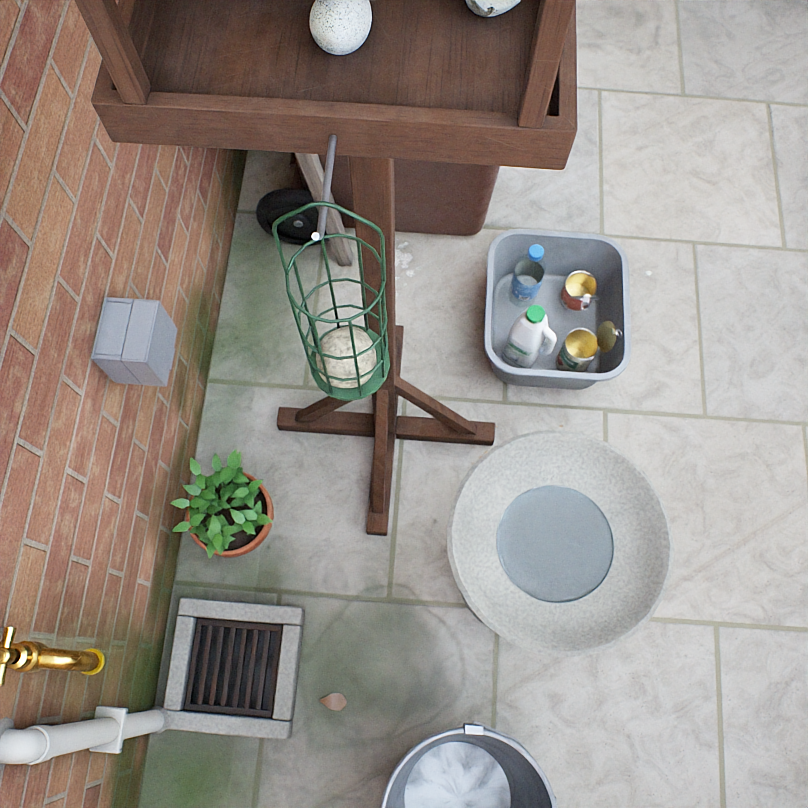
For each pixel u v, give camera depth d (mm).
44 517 1010
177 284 1490
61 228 999
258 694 1491
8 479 912
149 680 1482
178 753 1490
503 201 1916
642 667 1549
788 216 1907
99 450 1175
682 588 1602
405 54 527
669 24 2112
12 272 887
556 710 1522
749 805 1464
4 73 834
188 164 1499
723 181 1940
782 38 2101
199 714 1460
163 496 1498
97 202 1102
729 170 1951
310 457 1693
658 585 1141
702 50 2084
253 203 1910
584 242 1720
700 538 1637
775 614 1584
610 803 1465
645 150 1970
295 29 535
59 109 966
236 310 1813
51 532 1033
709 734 1507
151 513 1435
